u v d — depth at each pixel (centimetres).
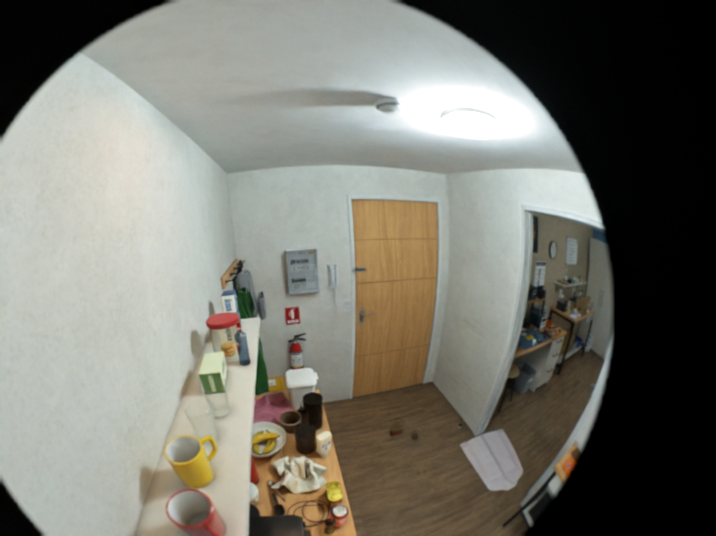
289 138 117.2
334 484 89.6
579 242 196.8
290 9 20.8
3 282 16.7
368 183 207.4
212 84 50.7
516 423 176.6
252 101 67.3
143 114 49.7
